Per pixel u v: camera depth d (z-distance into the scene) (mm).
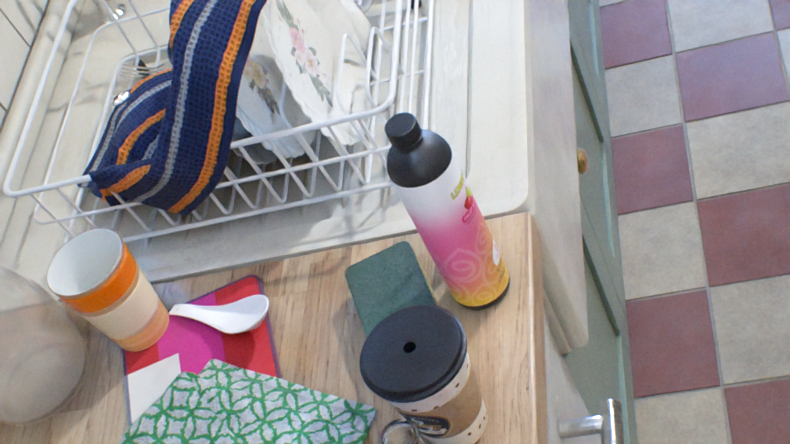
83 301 1056
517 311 1009
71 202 1188
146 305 1102
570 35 1872
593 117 1992
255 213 1190
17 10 1456
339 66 1168
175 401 1013
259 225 1214
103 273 1131
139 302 1093
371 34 1182
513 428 938
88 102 1436
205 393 1031
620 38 2513
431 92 1246
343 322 1070
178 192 1150
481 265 982
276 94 1209
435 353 869
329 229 1152
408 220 1121
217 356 1092
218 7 1085
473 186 1121
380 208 1146
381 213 1141
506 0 1278
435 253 972
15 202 1355
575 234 1291
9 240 1320
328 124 1079
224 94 1083
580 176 1687
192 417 1003
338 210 1187
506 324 1004
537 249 1070
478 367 987
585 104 1950
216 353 1095
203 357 1098
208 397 1028
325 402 1015
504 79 1199
